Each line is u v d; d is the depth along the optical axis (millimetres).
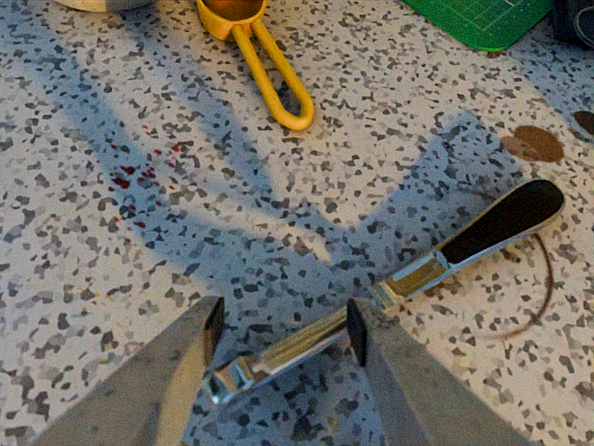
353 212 214
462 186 227
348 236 208
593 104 264
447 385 97
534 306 200
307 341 158
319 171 224
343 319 169
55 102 229
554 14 293
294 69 255
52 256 191
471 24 284
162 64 248
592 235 221
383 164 229
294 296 192
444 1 292
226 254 198
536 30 291
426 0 291
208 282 192
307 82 251
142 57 249
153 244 197
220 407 138
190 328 129
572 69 277
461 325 193
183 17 267
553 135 249
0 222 196
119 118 228
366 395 176
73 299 183
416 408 87
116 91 236
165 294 187
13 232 194
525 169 236
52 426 78
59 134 220
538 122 253
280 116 227
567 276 209
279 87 248
